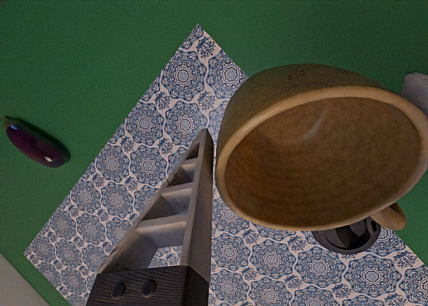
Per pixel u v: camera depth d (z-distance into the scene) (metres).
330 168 0.148
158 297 0.064
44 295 0.762
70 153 0.584
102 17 0.473
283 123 0.159
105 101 0.520
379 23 0.358
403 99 0.079
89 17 0.480
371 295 0.468
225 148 0.094
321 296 0.497
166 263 0.589
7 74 0.574
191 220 0.080
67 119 0.560
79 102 0.539
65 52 0.516
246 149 0.155
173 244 0.095
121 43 0.476
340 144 0.147
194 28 0.430
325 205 0.137
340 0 0.363
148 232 0.088
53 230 0.671
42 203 0.656
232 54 0.425
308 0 0.374
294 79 0.090
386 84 0.374
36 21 0.516
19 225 0.707
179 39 0.443
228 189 0.117
